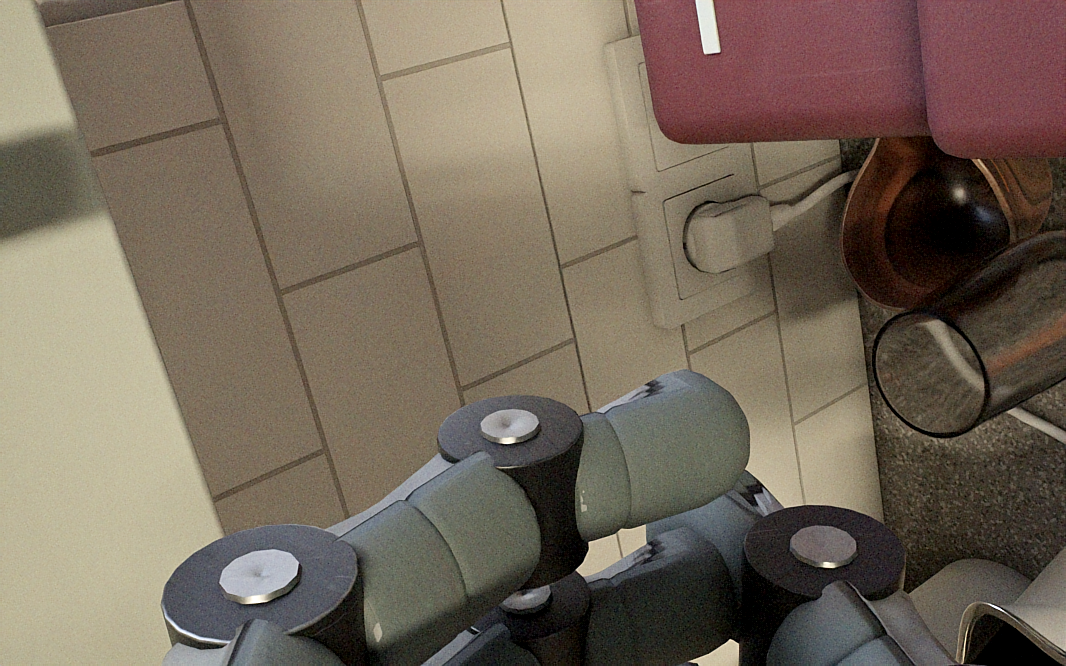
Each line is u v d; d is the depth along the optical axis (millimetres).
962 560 741
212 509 163
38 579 150
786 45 375
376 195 513
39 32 140
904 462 751
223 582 84
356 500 534
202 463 486
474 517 94
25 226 142
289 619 80
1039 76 280
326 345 511
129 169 448
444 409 554
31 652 151
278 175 484
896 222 621
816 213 690
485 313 559
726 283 641
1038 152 291
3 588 148
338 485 527
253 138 475
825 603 108
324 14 484
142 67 444
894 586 111
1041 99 282
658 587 116
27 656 151
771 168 661
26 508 148
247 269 483
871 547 115
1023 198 543
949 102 302
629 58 573
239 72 467
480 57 533
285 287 495
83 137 145
